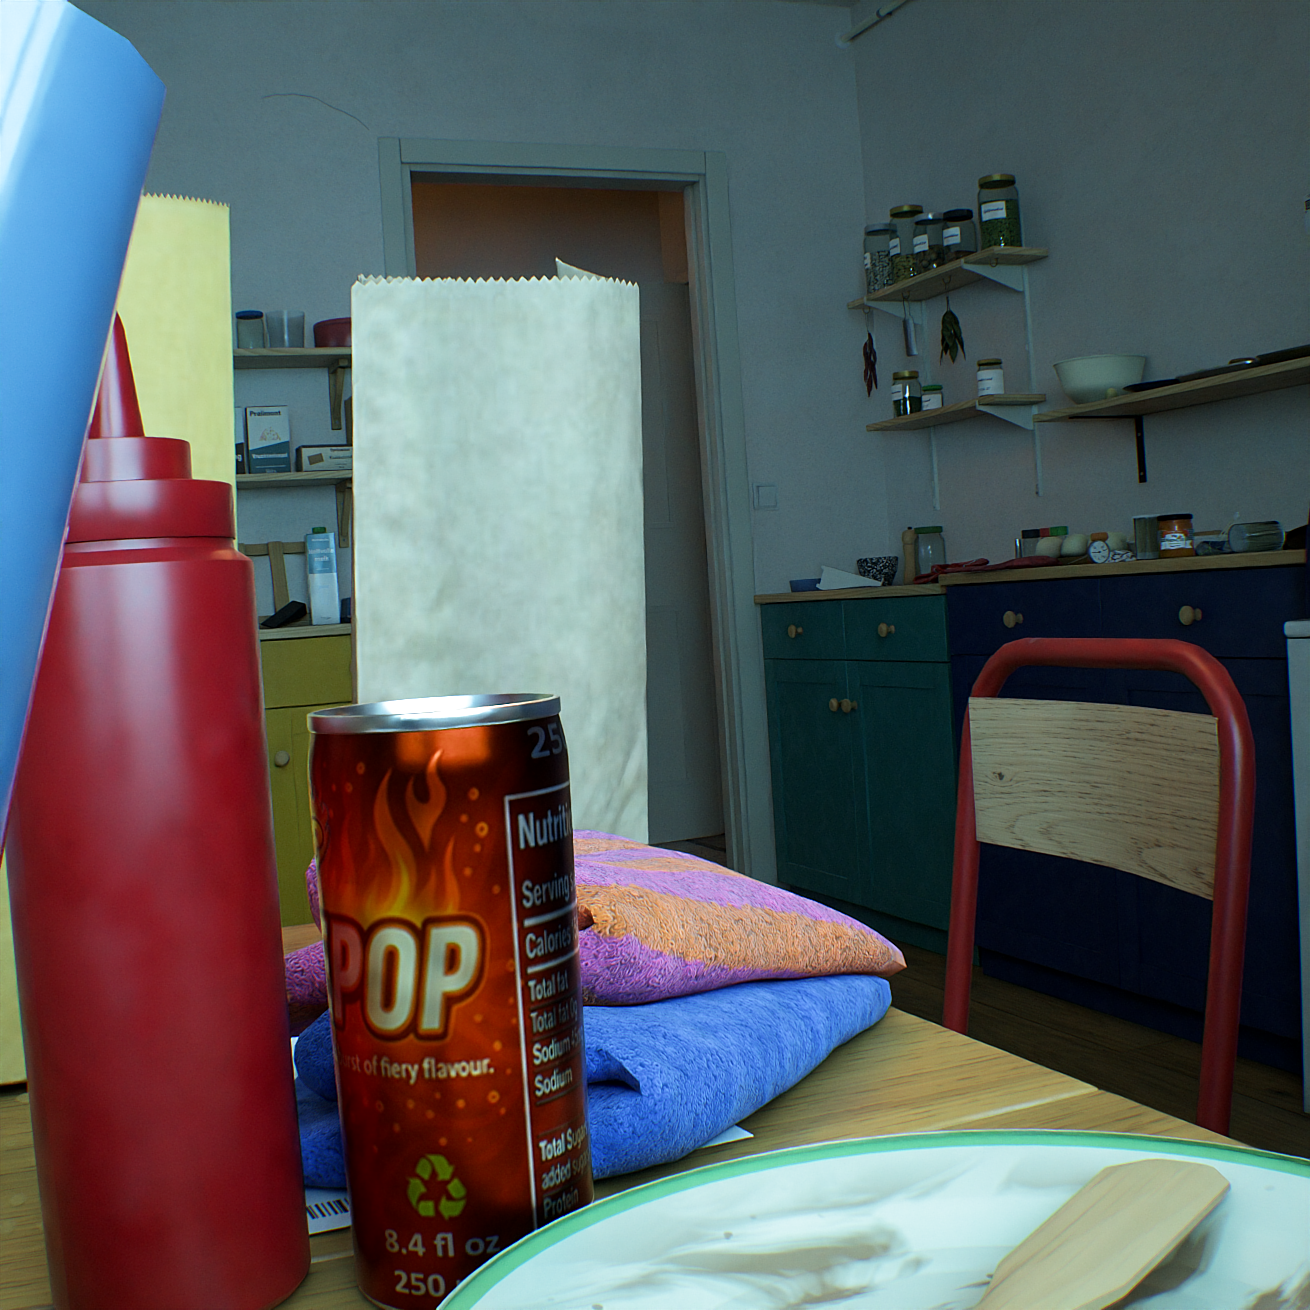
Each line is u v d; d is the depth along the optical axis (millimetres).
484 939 307
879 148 4574
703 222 4471
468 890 306
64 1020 302
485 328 577
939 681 3650
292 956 413
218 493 320
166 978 302
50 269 72
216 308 525
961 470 4316
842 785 4109
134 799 301
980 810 1327
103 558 301
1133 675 2963
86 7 3833
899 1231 314
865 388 4666
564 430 590
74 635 299
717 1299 294
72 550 302
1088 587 3070
